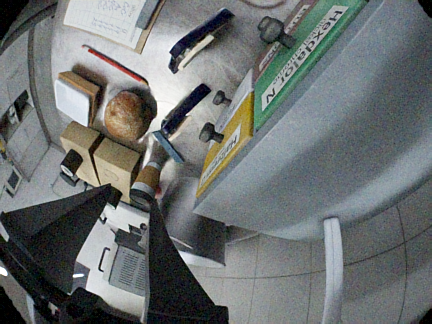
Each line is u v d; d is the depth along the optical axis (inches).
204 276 28.12
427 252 2.90
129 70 9.58
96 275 60.27
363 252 7.64
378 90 2.30
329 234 5.93
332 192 5.12
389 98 2.30
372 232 7.71
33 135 56.16
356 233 8.90
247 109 5.71
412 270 3.40
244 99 7.11
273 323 10.45
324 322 3.58
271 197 5.81
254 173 4.94
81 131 13.74
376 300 4.58
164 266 2.20
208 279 26.14
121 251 41.88
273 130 3.69
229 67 9.03
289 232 8.35
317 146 3.79
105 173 15.90
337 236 5.68
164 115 12.39
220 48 8.18
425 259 2.80
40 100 52.00
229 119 8.06
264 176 4.98
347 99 2.71
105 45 7.94
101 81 10.24
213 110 11.54
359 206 5.64
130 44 7.96
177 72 9.61
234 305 16.60
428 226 3.65
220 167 6.00
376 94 2.38
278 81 4.01
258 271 16.58
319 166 4.30
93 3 5.03
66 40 6.85
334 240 5.65
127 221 31.37
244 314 14.24
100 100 11.68
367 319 4.11
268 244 17.46
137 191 14.30
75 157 13.51
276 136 3.81
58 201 2.19
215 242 14.60
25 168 53.69
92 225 3.22
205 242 13.82
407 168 3.53
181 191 16.76
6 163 38.79
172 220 14.35
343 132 3.32
